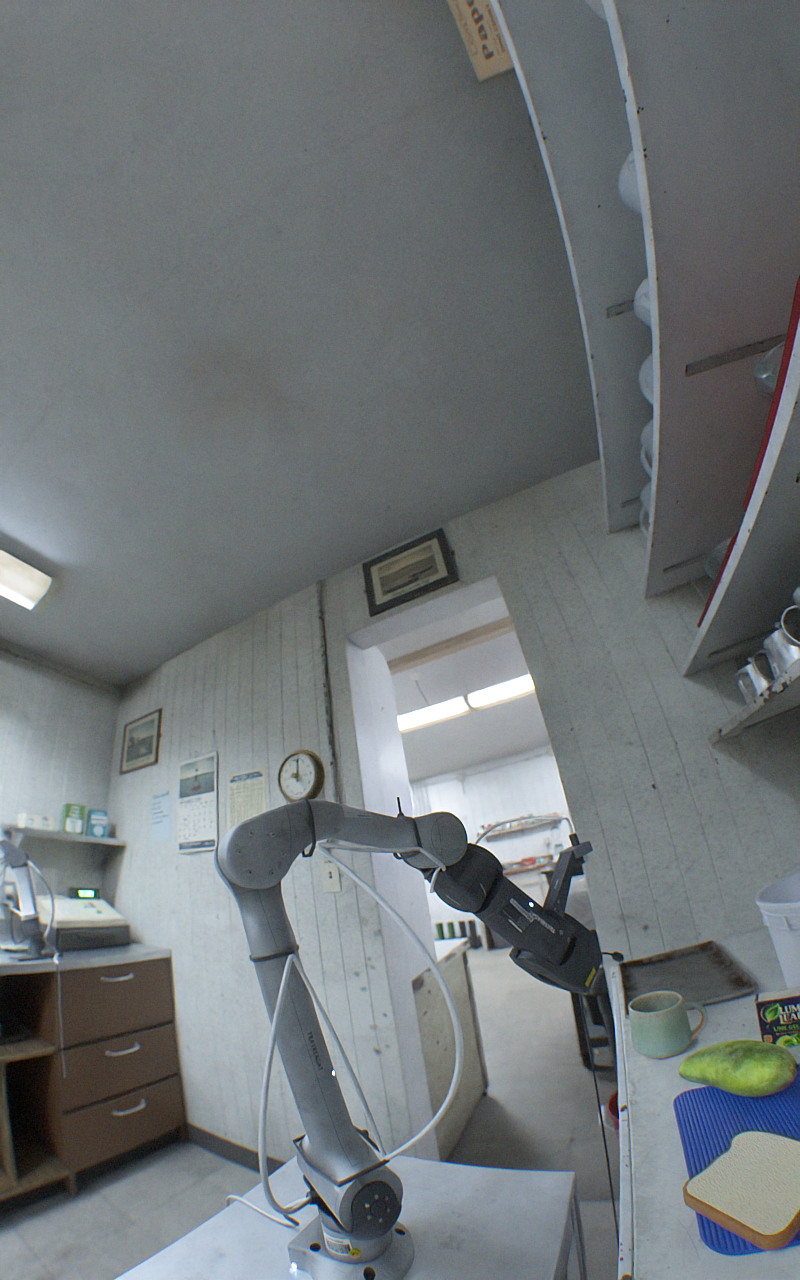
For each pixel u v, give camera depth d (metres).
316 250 0.706
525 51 0.242
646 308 0.598
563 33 0.213
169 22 0.246
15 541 1.237
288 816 0.377
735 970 0.516
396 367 1.008
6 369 0.736
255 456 1.199
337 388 1.043
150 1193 0.678
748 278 0.342
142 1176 0.751
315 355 0.945
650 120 0.204
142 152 0.442
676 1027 0.379
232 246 0.663
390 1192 0.199
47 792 1.698
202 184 0.531
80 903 1.454
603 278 0.553
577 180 0.404
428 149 0.529
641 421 0.849
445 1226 0.210
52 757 1.791
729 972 0.523
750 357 0.450
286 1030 0.280
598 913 0.861
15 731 1.646
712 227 0.294
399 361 0.992
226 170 0.517
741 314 0.391
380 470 1.328
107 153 0.421
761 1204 0.105
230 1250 0.178
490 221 0.672
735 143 0.201
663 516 0.792
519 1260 0.155
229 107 0.409
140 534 1.375
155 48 0.280
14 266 0.541
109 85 0.312
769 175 0.220
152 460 1.125
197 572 1.616
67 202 0.475
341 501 1.425
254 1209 0.238
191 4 0.227
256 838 0.345
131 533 1.360
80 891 1.528
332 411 1.107
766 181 0.228
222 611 1.876
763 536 0.460
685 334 0.432
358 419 1.144
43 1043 0.860
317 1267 0.160
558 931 0.436
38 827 1.471
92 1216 0.519
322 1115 0.245
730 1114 0.217
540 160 0.542
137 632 1.900
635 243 0.487
